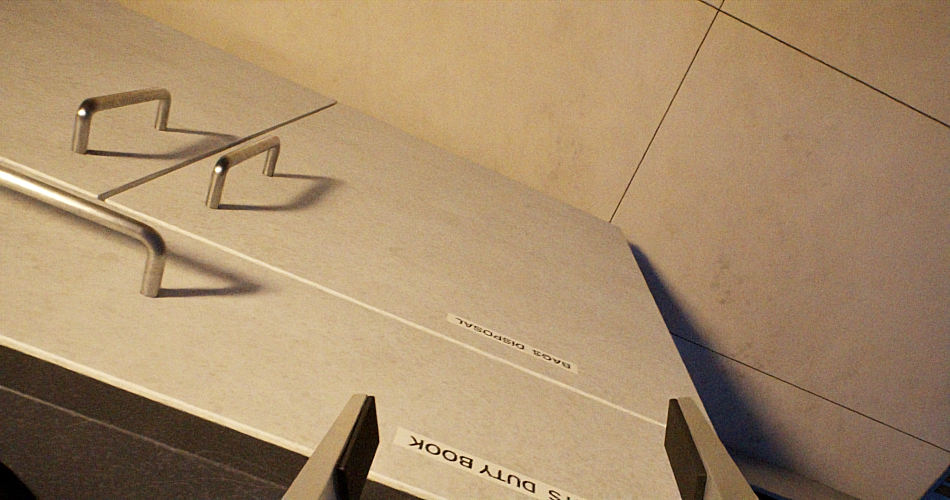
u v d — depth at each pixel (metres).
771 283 1.194
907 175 1.102
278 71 1.073
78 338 0.314
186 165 0.558
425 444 0.354
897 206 1.125
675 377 0.594
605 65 1.048
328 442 0.152
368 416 0.165
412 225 0.652
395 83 1.073
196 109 0.684
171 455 0.282
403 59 1.057
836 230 1.147
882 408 1.297
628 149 1.103
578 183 1.131
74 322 0.322
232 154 0.498
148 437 0.280
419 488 0.323
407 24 1.035
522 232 0.797
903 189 1.112
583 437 0.432
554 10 1.017
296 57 1.063
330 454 0.147
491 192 0.906
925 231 1.141
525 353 0.506
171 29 0.950
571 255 0.799
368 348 0.416
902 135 1.075
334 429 0.157
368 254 0.545
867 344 1.239
